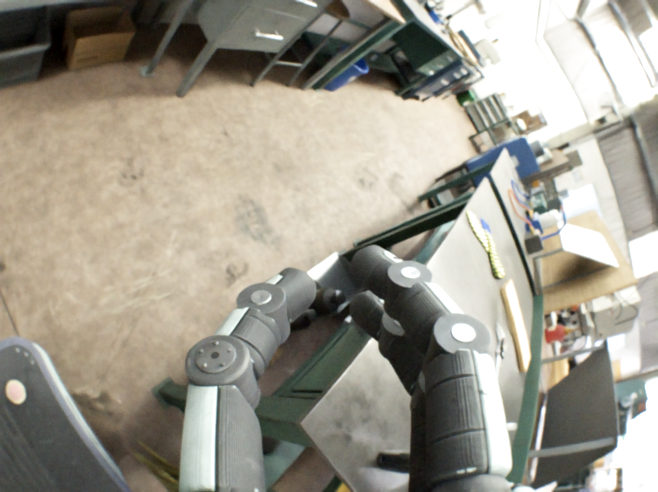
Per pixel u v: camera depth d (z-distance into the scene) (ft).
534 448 2.345
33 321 1.970
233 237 3.967
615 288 3.305
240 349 0.389
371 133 7.673
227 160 4.256
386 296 0.481
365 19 7.236
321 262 4.967
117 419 2.271
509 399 2.197
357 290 5.219
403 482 1.064
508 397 2.188
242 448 0.283
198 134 4.010
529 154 7.833
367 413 1.061
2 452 0.925
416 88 10.073
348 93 7.586
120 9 2.850
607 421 1.690
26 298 1.971
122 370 2.500
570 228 4.830
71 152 2.629
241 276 3.877
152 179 3.349
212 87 4.425
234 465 0.260
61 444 1.306
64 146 2.569
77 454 1.361
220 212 3.934
